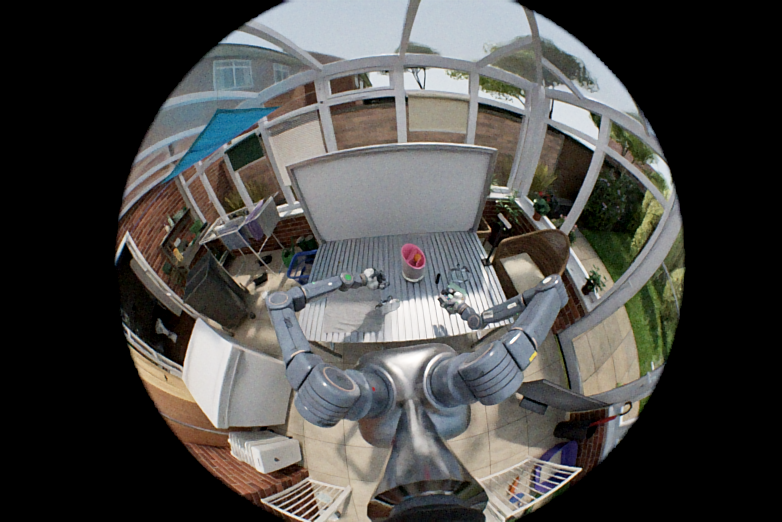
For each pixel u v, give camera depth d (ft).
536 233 4.359
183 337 3.716
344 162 2.795
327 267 3.733
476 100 3.637
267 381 2.718
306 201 3.331
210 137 1.447
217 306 3.650
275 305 1.381
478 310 2.934
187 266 3.815
